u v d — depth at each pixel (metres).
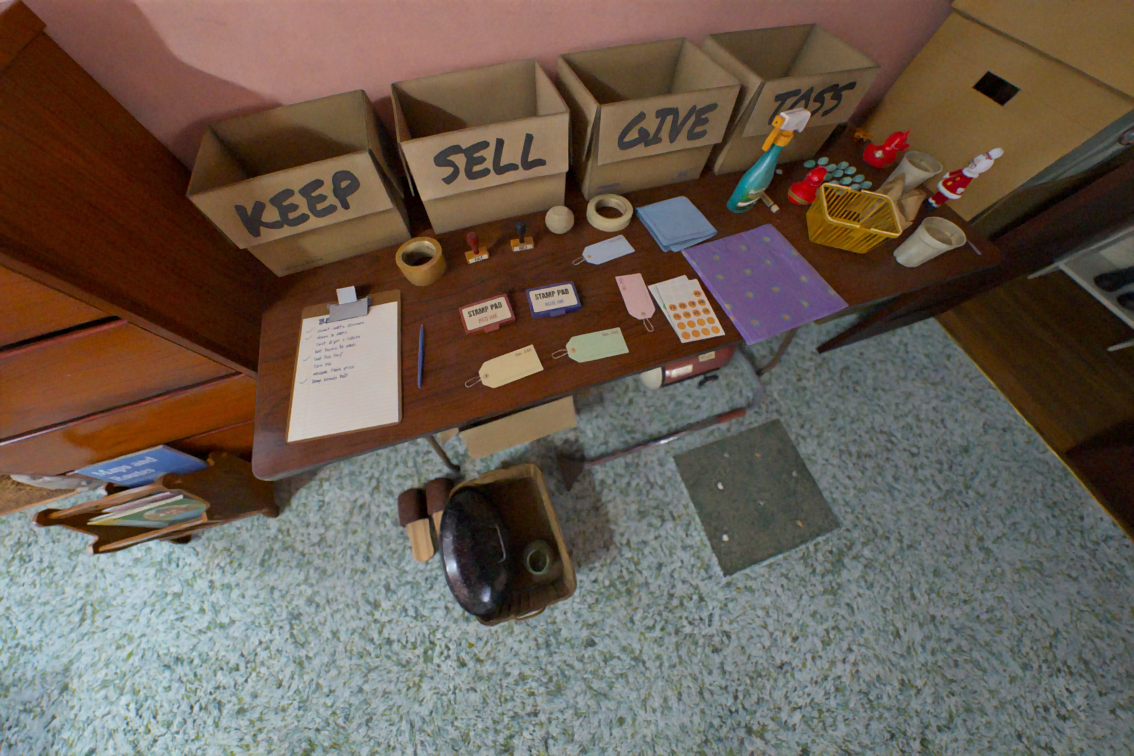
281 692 0.970
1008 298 1.553
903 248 0.692
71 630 1.039
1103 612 1.006
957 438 1.267
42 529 1.169
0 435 0.636
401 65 0.655
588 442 1.296
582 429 1.323
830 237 0.737
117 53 0.511
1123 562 1.064
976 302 1.544
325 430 0.562
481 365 0.614
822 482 1.211
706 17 0.728
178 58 0.541
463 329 0.647
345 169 0.556
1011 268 1.091
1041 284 1.589
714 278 0.685
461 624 1.046
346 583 1.099
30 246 0.385
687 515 1.182
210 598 1.080
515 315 0.658
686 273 0.698
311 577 1.107
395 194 0.685
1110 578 1.049
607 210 0.780
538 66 0.666
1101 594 1.028
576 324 0.647
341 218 0.624
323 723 0.941
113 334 0.512
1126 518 1.103
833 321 1.496
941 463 1.235
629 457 1.267
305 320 0.658
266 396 0.595
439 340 0.637
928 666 0.968
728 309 0.652
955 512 1.154
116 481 0.915
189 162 0.683
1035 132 0.741
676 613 1.050
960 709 0.920
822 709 0.935
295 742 0.920
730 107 0.656
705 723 0.931
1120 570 1.057
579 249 0.728
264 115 0.619
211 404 0.785
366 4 0.559
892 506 1.169
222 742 0.919
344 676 0.990
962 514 1.150
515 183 0.692
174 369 0.633
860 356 1.430
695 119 0.657
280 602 1.076
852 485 1.204
